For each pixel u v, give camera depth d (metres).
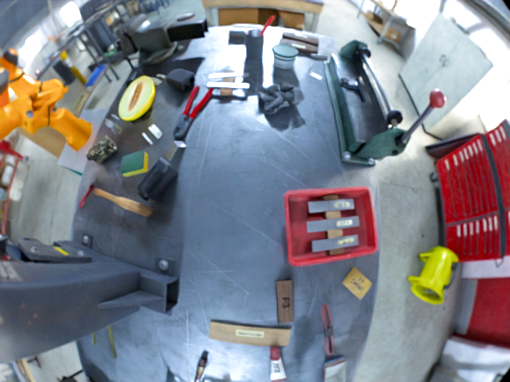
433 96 0.188
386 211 1.306
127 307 0.276
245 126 0.555
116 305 0.226
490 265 0.548
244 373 0.341
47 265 0.146
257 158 0.523
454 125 1.177
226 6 1.203
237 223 0.471
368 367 0.870
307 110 0.574
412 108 1.683
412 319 0.973
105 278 0.229
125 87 0.649
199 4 2.683
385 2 1.477
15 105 0.140
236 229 0.467
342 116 0.538
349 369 0.322
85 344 0.323
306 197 0.482
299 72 0.635
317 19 1.226
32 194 1.407
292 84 0.612
